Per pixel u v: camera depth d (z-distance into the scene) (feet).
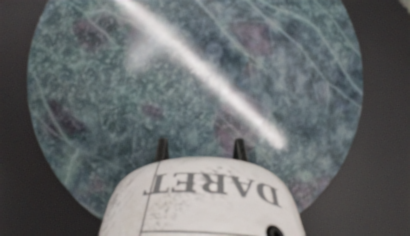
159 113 0.619
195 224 0.203
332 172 0.648
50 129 0.601
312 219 0.739
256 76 0.634
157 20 0.618
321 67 0.646
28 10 0.682
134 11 0.614
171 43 0.620
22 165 0.682
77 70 0.605
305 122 0.642
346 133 0.651
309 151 0.643
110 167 0.611
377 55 0.755
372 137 0.753
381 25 0.757
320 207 0.741
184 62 0.623
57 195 0.690
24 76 0.683
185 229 0.199
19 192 0.681
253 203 0.229
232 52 0.630
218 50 0.628
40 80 0.599
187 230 0.198
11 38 0.678
